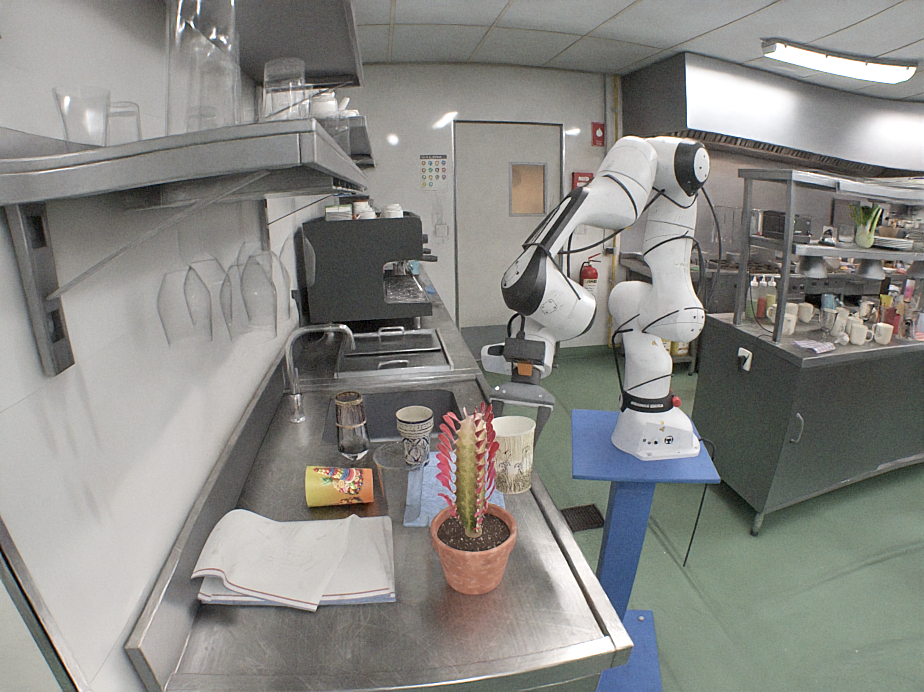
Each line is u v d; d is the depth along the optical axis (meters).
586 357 4.367
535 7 2.250
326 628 0.606
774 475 1.771
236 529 0.717
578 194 0.817
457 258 3.993
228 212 1.023
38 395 0.367
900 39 2.094
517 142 3.780
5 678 0.345
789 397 1.687
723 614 1.507
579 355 4.378
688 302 0.935
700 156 0.832
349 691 0.497
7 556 0.310
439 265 3.931
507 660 0.548
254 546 0.712
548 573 0.718
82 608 0.384
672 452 1.069
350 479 0.879
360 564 0.735
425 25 2.560
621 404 1.113
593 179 0.866
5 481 0.317
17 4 0.351
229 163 0.319
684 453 1.061
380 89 3.433
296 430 1.198
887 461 2.006
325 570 0.715
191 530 0.653
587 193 0.816
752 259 4.124
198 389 0.813
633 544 1.187
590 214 0.816
